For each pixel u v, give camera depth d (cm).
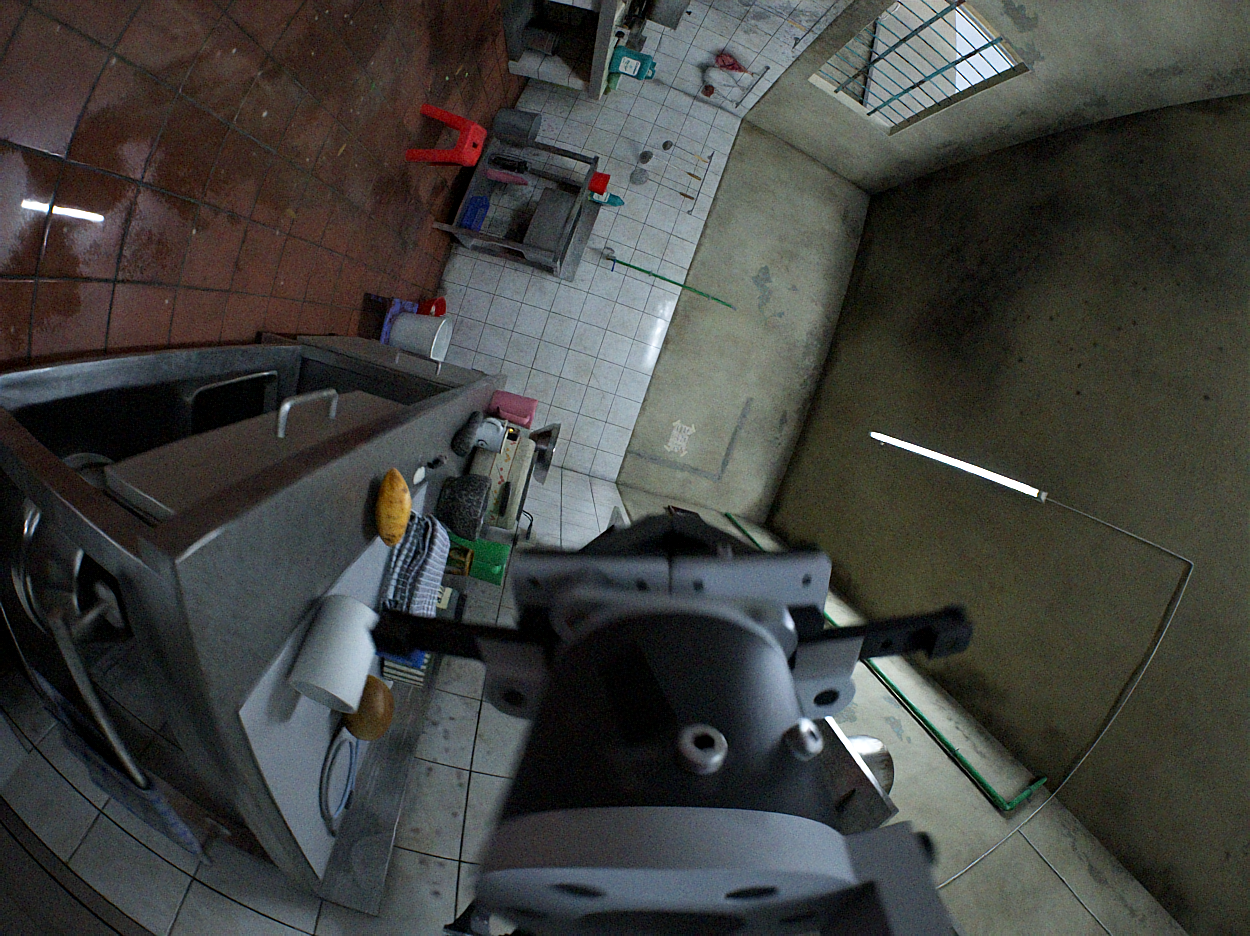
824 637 9.5
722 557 10.5
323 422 43.3
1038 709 88.6
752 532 292.8
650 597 8.8
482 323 256.4
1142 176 61.1
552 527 188.3
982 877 41.8
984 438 155.5
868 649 9.3
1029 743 85.0
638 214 256.0
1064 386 114.8
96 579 22.5
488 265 247.5
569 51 172.6
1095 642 77.3
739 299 282.5
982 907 33.3
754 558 10.4
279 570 24.6
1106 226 87.2
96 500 12.4
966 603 141.8
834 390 286.2
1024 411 134.9
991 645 121.6
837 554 238.2
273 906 17.8
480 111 175.6
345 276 129.7
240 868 19.6
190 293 55.4
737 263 275.8
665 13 126.6
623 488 293.0
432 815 47.6
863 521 225.0
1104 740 56.9
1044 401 124.7
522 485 116.7
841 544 237.6
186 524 14.9
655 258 265.7
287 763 23.6
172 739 28.5
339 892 25.3
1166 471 64.6
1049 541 110.5
